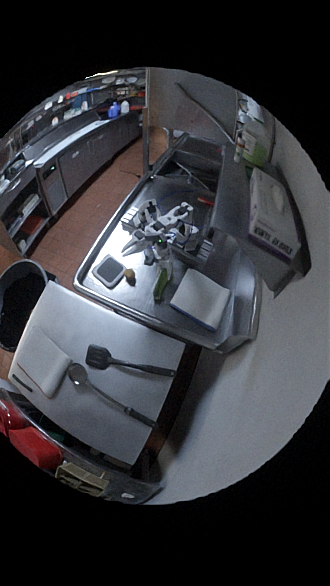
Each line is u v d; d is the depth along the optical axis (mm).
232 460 271
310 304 278
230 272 957
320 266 251
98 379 660
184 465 536
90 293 857
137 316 815
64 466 402
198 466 420
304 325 284
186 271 956
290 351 312
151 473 886
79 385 644
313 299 268
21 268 1098
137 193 1226
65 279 1959
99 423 578
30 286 1243
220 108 644
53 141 1673
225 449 355
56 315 768
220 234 1072
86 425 569
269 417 262
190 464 493
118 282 927
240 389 508
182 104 731
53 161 1717
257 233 345
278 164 551
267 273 471
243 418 383
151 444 1258
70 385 641
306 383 188
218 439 445
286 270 421
